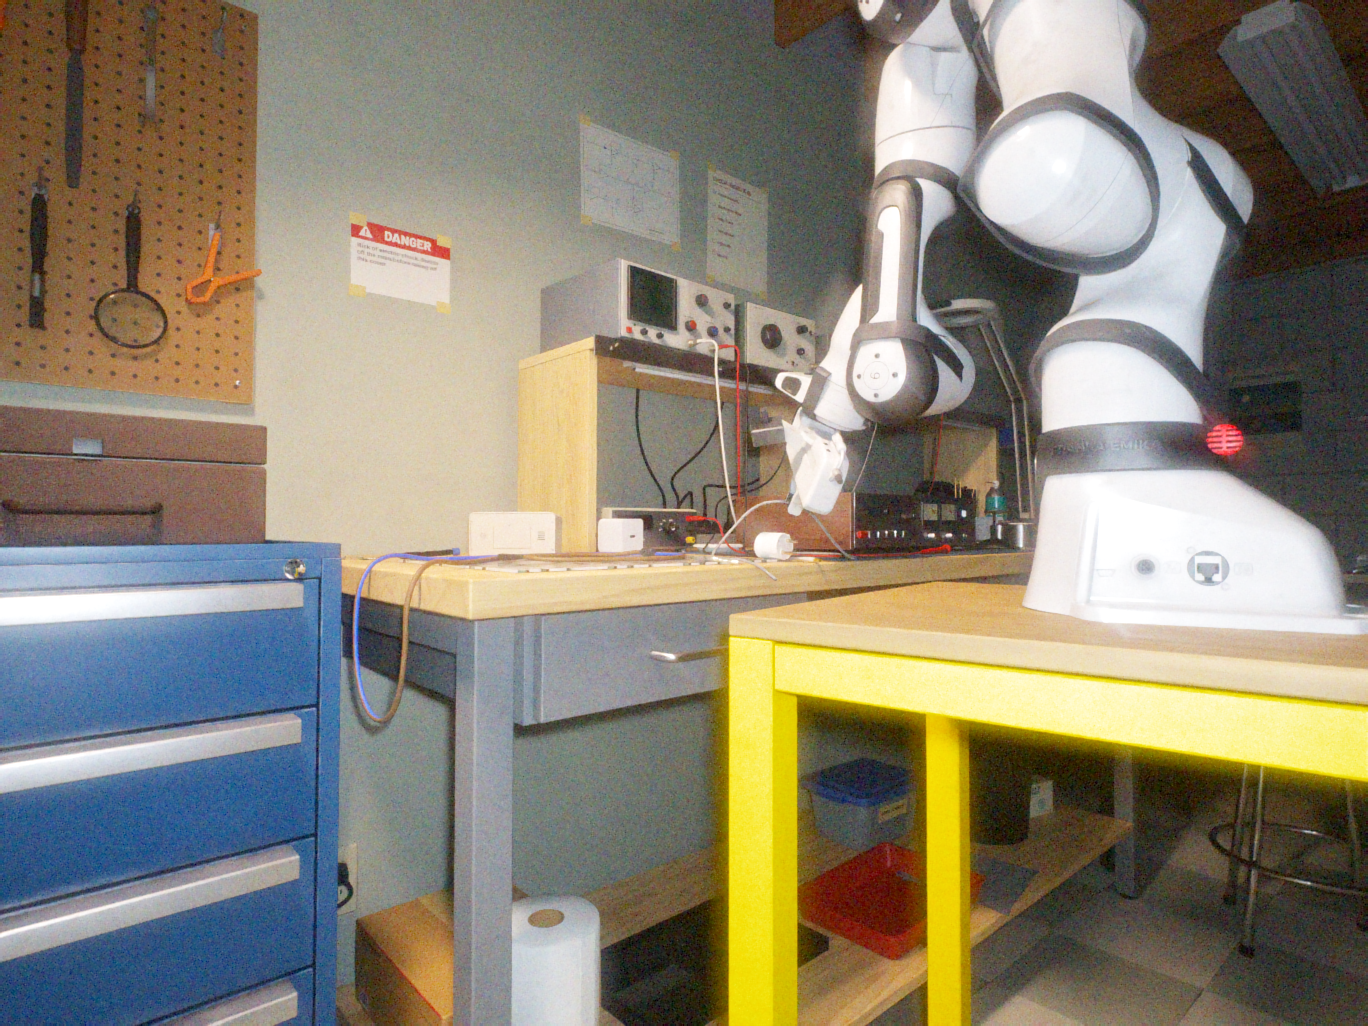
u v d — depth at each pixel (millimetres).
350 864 1295
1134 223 564
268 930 802
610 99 1693
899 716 2397
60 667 694
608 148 1685
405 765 1365
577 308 1417
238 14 1191
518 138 1538
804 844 1801
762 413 993
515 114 1535
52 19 1041
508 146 1523
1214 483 530
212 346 1160
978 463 2292
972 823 1810
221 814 775
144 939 731
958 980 846
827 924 1409
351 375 1315
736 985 550
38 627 684
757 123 2009
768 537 1069
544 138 1579
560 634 783
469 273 1463
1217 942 1748
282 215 1248
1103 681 414
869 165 2341
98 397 1085
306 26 1277
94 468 784
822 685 516
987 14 638
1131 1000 1533
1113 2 591
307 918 827
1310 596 490
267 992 789
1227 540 512
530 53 1560
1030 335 3054
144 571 736
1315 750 359
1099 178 528
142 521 809
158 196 1118
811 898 1491
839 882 1555
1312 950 1715
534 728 1539
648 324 1372
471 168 1470
